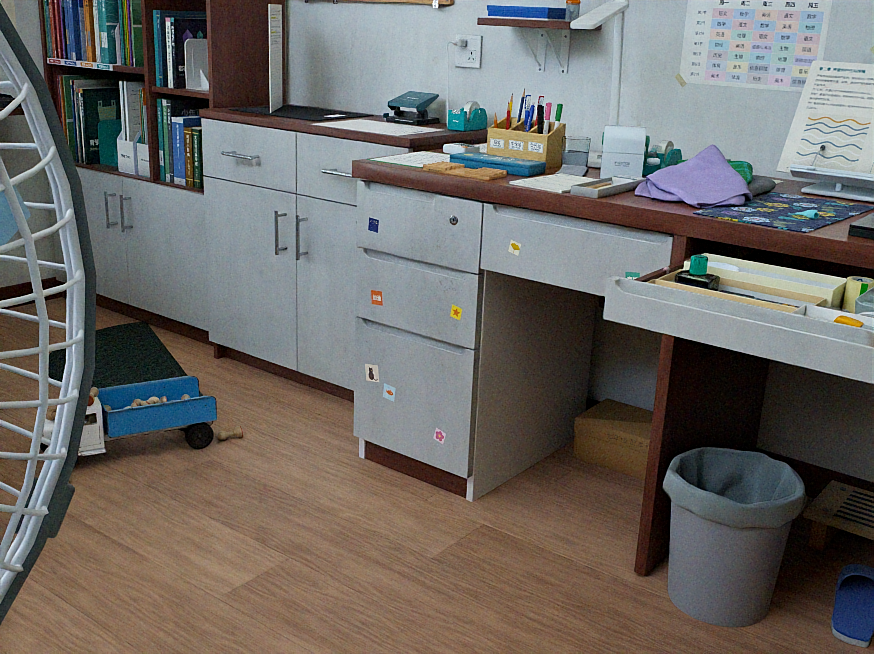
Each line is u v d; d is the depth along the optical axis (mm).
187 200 3039
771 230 1658
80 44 3274
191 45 3028
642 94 2399
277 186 2718
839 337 1348
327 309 2705
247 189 2797
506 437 2318
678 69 2329
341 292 2657
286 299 2800
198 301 3119
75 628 1745
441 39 2728
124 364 2997
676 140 2371
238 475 2337
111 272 3383
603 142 2072
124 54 3152
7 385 2814
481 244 2053
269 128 2686
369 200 2211
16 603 1809
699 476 1956
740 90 2249
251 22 2941
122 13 3113
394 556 2019
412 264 2196
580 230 1893
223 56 2886
